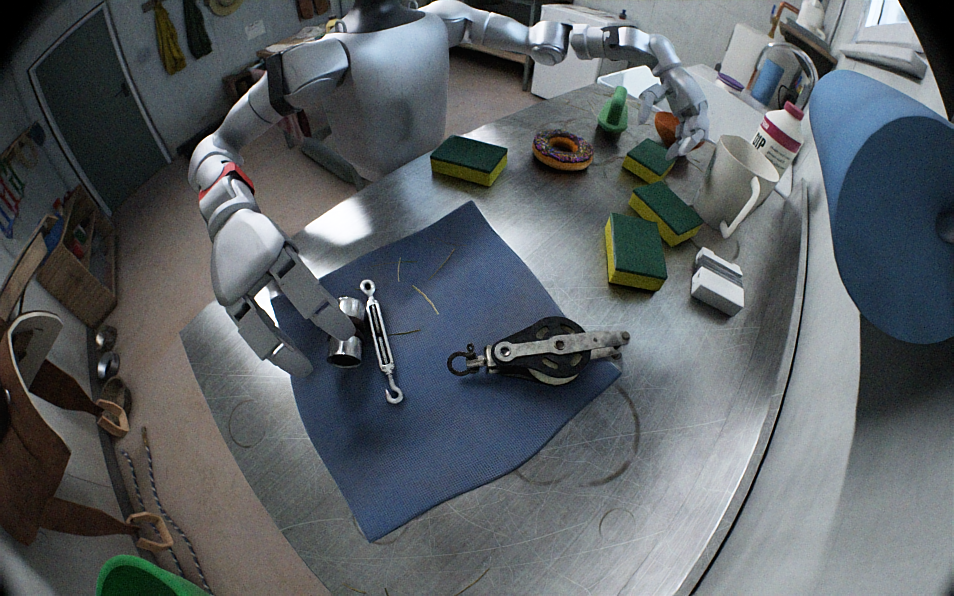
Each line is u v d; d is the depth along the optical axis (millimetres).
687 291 404
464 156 471
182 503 931
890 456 81
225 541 892
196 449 1058
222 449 1076
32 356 368
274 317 365
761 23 1105
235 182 271
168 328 1327
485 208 459
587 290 397
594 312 382
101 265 1303
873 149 55
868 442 108
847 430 137
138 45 1087
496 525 271
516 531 269
